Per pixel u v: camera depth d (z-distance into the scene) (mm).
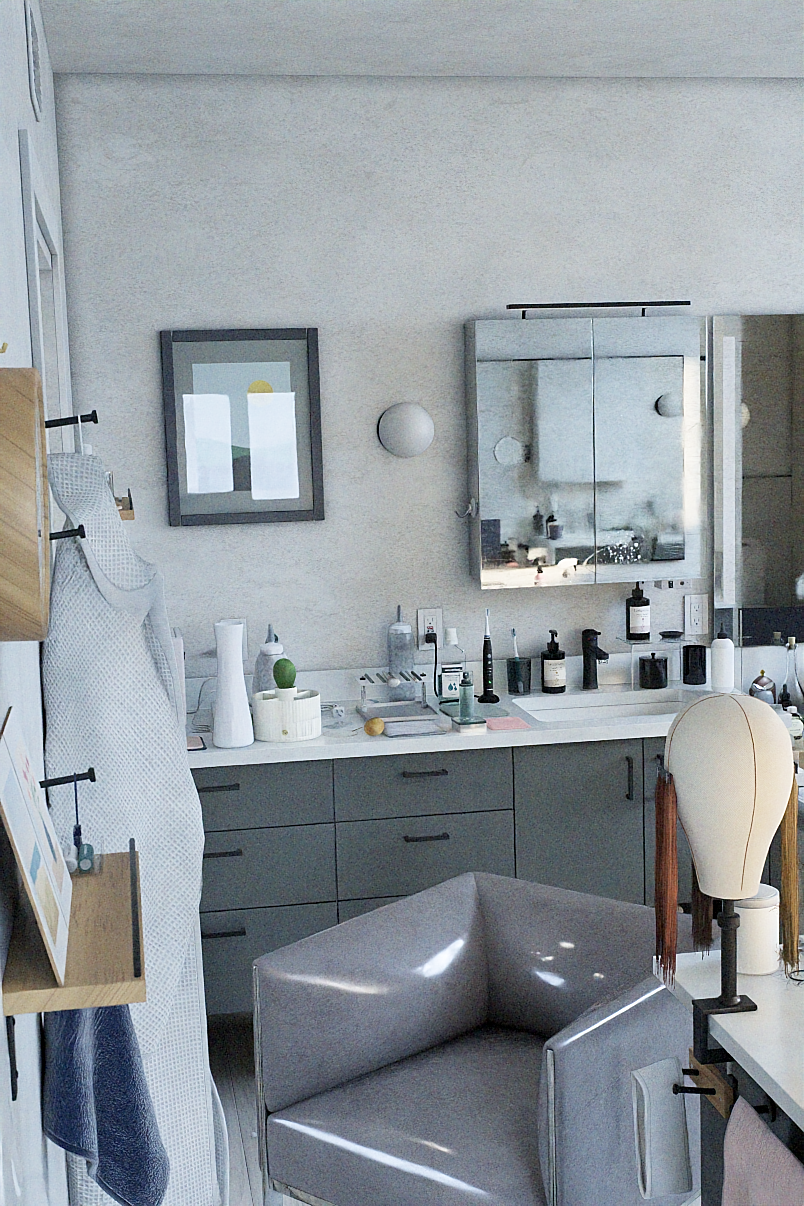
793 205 4495
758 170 4465
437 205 4316
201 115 4177
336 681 4417
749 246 4487
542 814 3999
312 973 2976
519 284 4383
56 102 4109
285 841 3889
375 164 4273
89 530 1974
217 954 3893
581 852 4030
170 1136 2091
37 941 1330
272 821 3877
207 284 4233
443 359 4371
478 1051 3033
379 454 4372
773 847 4124
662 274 4452
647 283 4448
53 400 3235
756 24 3791
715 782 2153
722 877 2212
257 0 3425
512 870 4003
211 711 4270
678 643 4596
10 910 1354
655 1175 2453
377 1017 3032
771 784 2153
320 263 4279
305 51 3933
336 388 4328
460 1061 2989
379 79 4247
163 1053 2088
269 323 4275
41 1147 1593
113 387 4222
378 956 3075
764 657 4637
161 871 2051
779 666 4648
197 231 4211
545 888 3302
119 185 4162
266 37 3772
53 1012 1624
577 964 3114
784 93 4450
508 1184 2642
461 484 4424
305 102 4220
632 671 4428
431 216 4317
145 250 4194
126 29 3655
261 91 4197
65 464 2026
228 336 4235
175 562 4309
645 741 4024
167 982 2056
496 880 3378
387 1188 2778
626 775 4026
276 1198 3007
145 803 2031
